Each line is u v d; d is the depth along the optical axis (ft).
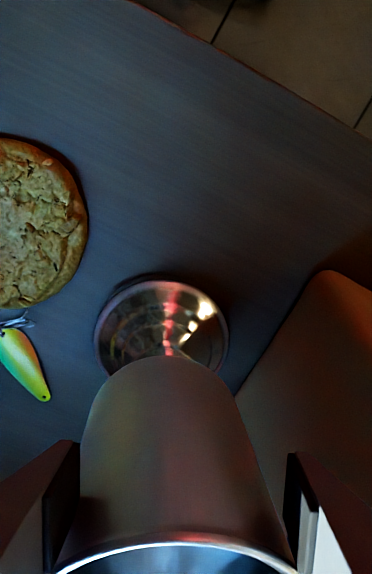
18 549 0.330
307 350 0.834
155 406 0.581
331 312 0.807
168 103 0.804
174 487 0.456
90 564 0.580
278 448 0.784
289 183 0.861
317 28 3.011
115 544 0.390
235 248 0.900
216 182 0.855
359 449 0.617
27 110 0.797
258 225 0.886
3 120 0.801
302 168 0.852
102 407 0.633
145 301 0.875
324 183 0.863
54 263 0.862
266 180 0.857
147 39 0.767
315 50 3.058
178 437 0.527
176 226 0.880
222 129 0.823
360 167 0.856
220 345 0.921
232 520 0.433
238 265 0.912
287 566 0.405
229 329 0.959
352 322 0.746
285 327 0.931
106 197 0.856
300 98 0.811
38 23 0.750
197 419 0.565
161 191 0.857
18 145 0.798
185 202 0.865
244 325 0.957
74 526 0.454
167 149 0.831
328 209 0.881
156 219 0.874
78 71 0.780
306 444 0.722
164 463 0.487
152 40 0.768
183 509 0.431
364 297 0.864
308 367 0.808
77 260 0.874
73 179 0.835
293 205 0.876
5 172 0.795
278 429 0.808
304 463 0.454
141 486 0.460
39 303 0.922
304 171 0.854
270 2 2.946
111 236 0.882
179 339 0.858
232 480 0.488
